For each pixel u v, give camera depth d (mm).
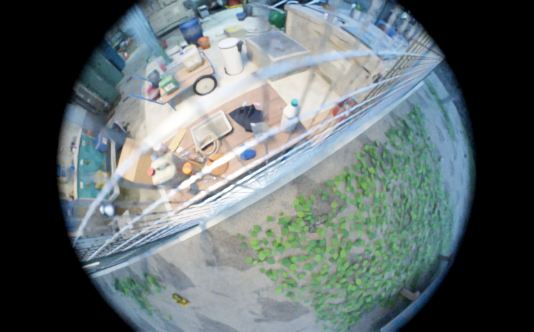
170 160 119
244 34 2214
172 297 1153
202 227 1477
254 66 1985
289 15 1358
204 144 838
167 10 1663
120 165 1111
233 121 873
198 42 1942
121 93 2092
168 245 1407
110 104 1844
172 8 1702
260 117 852
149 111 1856
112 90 1801
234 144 840
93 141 1281
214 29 2444
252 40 1588
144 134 1756
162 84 1292
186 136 858
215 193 1318
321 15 1092
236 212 1519
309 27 1315
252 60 1957
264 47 66
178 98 1878
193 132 838
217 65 2021
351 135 1710
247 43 1670
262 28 52
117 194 1500
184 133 858
